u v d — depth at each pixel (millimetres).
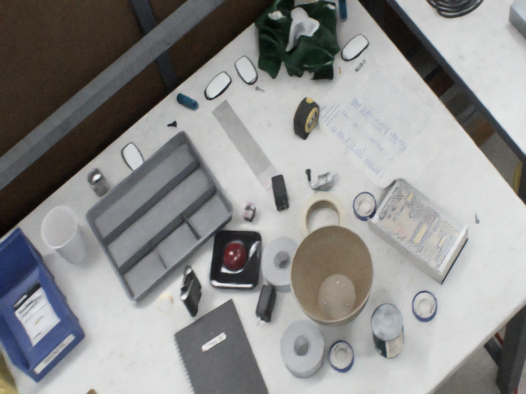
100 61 2089
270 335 1913
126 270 2034
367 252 1830
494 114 1967
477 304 1852
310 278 1910
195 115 2163
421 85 2076
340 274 1929
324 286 1927
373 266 1928
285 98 2133
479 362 2671
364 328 1879
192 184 2087
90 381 1951
